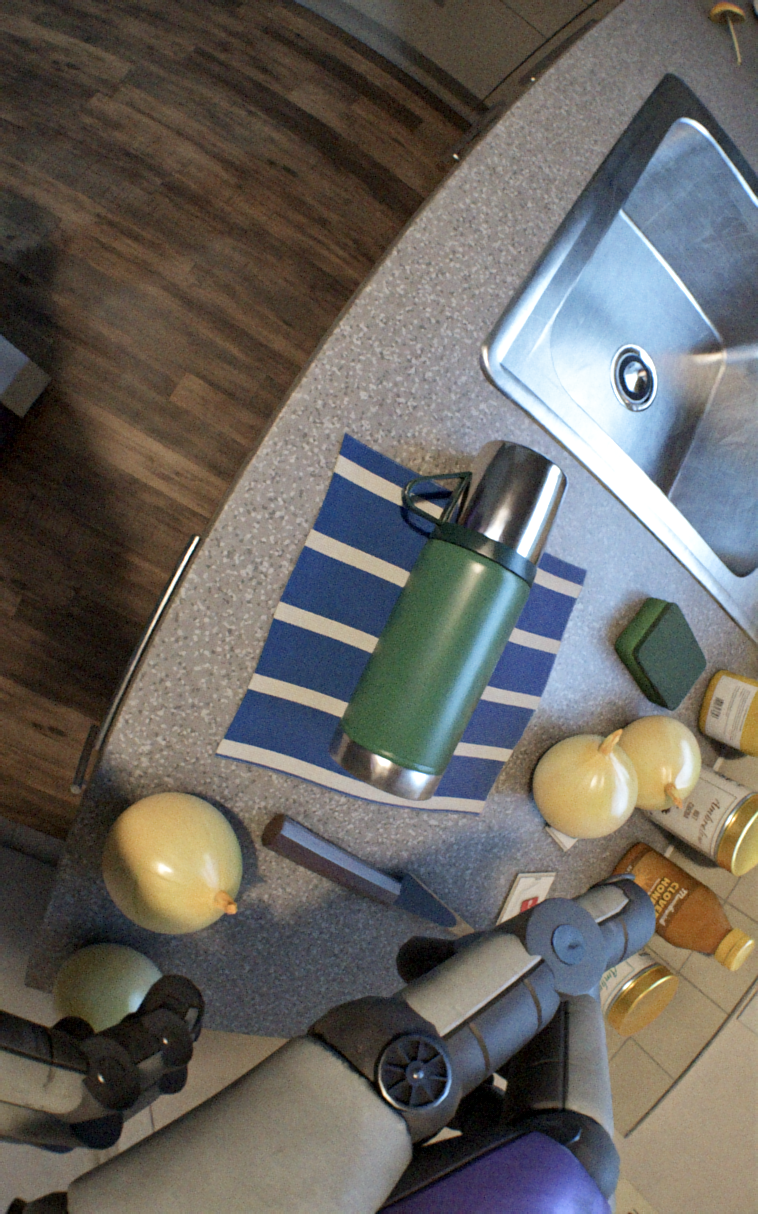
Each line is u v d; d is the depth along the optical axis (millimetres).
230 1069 770
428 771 318
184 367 1029
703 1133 379
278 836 345
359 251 1127
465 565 312
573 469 414
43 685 1028
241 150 944
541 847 492
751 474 607
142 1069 118
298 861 358
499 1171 71
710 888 482
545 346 377
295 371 1136
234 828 353
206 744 333
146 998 154
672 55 369
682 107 385
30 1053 87
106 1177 54
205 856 272
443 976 118
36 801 1058
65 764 1079
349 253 1118
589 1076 107
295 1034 417
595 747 408
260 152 963
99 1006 257
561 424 396
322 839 374
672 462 694
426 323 337
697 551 498
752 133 439
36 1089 83
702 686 552
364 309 317
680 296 645
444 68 934
